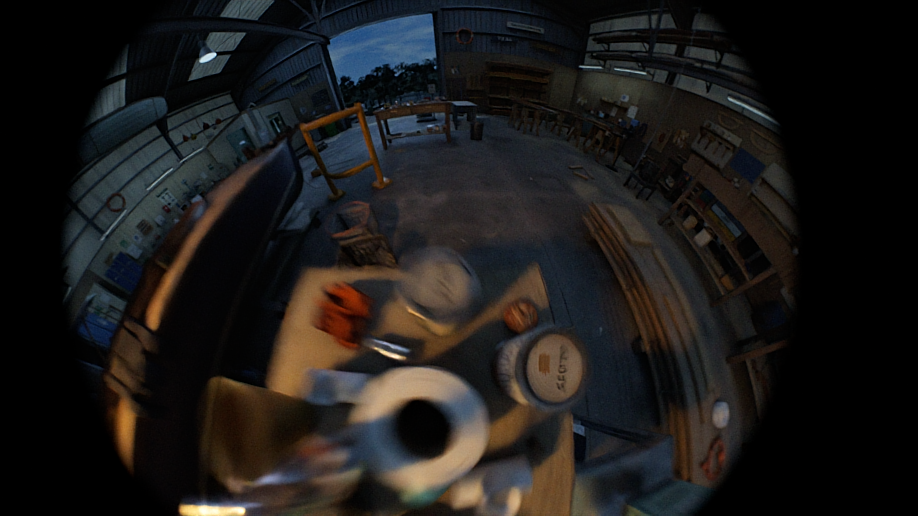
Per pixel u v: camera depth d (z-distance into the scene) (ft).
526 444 0.519
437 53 12.606
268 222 3.064
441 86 16.148
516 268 1.188
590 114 10.366
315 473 0.193
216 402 0.297
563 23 6.287
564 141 10.381
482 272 1.201
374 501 0.361
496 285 1.127
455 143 9.590
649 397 1.347
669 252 3.269
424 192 6.195
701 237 2.181
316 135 18.230
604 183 6.211
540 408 0.389
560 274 3.626
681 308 1.469
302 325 1.049
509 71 12.704
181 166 6.917
